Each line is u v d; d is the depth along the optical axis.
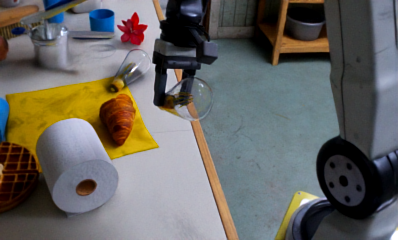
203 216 0.730
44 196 0.737
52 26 1.089
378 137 0.395
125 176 0.792
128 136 0.879
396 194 0.424
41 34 1.086
